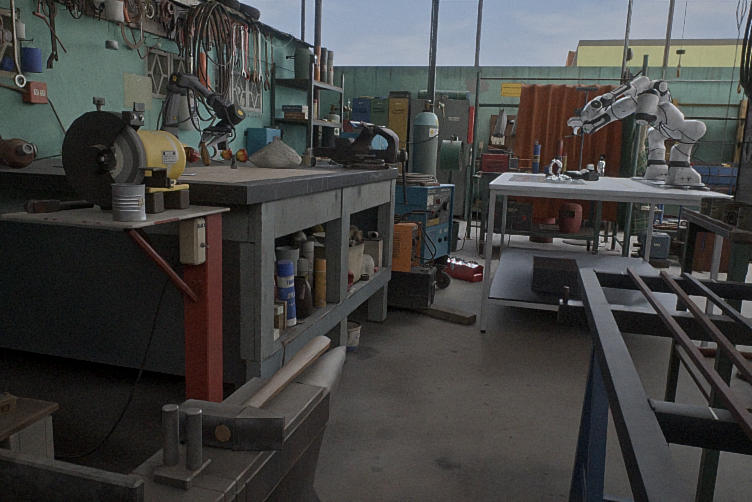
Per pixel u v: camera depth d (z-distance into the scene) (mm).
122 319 2121
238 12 4699
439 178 9128
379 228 3595
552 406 2565
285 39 5751
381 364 2979
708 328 1014
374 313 3668
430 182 4304
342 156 3459
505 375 2897
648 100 3479
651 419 677
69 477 222
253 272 1950
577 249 6766
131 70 3675
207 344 1742
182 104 4078
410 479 1960
